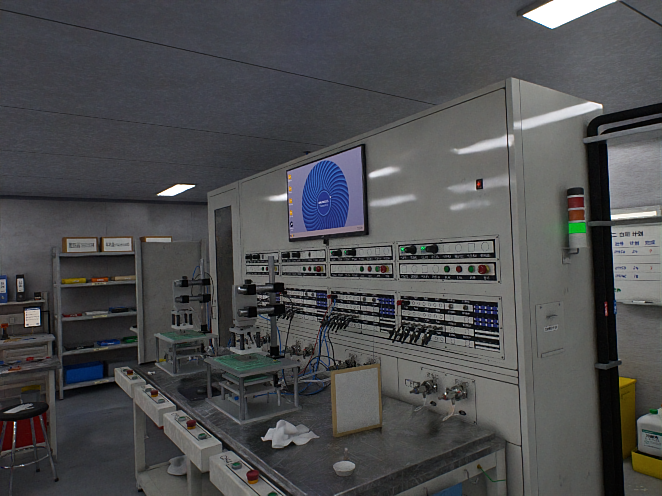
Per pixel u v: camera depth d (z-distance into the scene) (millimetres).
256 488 1428
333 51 2029
